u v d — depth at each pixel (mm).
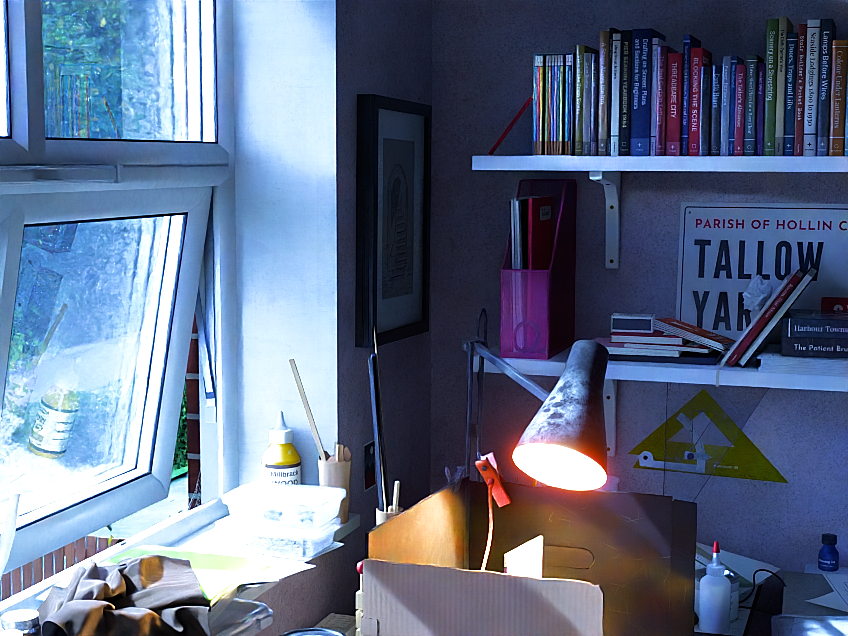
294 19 2398
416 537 2001
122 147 2110
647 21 2729
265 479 2432
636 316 2667
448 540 2149
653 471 2822
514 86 2829
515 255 2676
